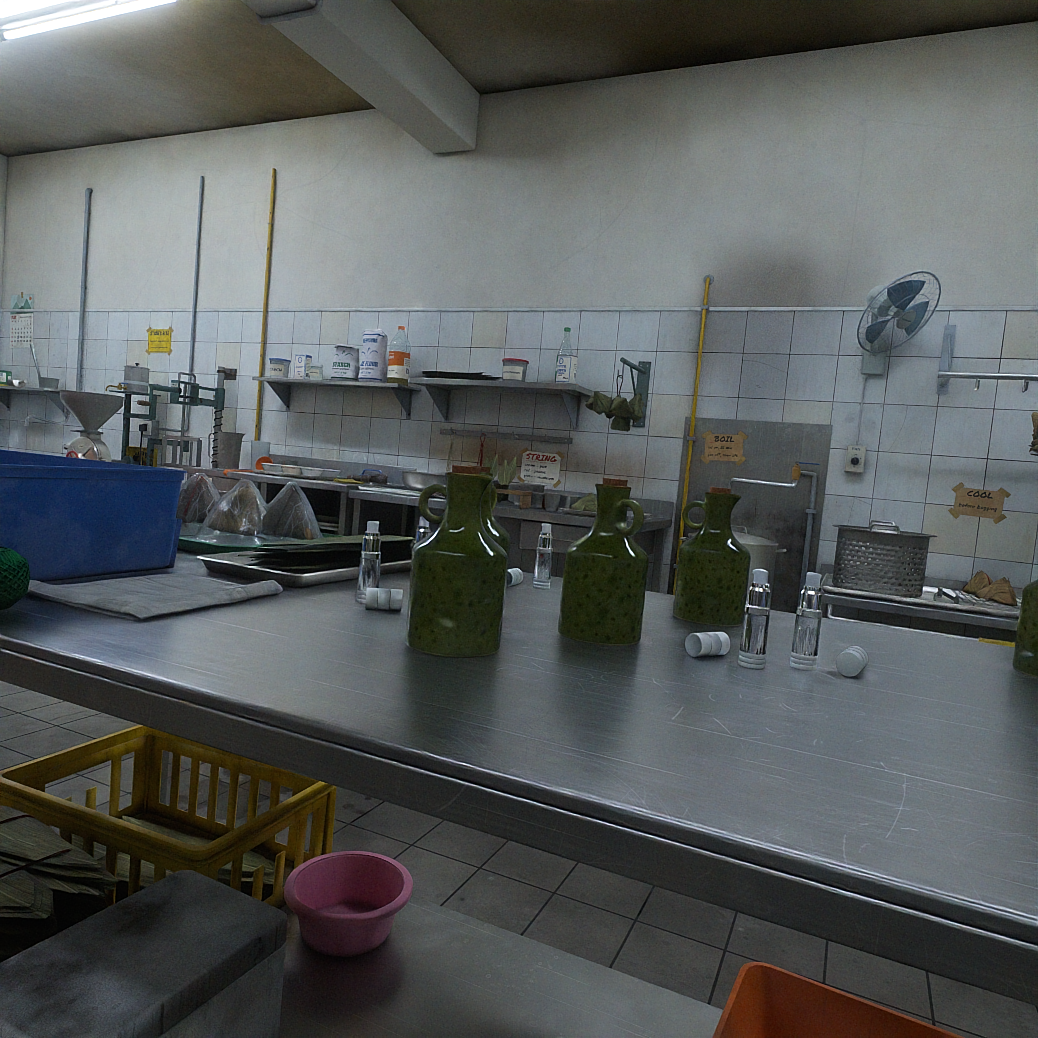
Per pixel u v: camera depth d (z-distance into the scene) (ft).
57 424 16.791
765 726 1.918
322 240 14.342
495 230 12.853
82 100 14.559
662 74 11.625
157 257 16.130
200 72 13.015
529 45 11.263
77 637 2.161
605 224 12.057
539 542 3.772
